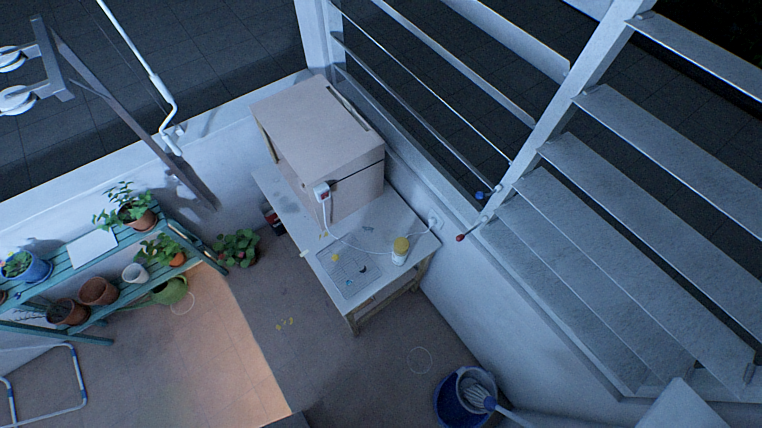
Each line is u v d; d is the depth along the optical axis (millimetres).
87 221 1509
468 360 2019
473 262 1346
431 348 2049
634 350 820
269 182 1626
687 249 646
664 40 460
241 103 1650
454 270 1561
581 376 1112
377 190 1532
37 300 1663
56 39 943
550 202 867
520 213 1028
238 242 2126
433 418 1865
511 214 1018
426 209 1459
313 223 1519
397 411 1878
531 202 852
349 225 1518
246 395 1901
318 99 1359
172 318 2104
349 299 1351
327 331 2086
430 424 1850
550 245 974
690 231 685
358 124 1294
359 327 2102
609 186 717
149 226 1525
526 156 835
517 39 703
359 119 1333
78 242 1494
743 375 669
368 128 1305
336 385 1937
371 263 1429
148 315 2109
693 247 654
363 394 1917
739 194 533
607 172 749
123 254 1797
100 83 1094
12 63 844
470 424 1690
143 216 1453
